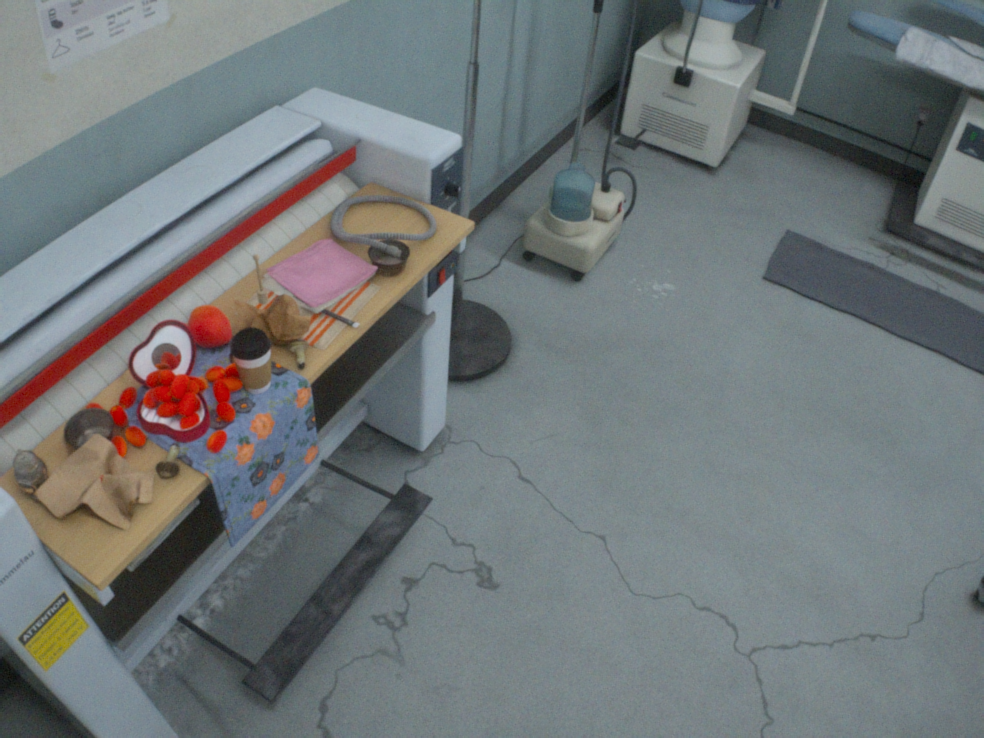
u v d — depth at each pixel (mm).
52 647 1136
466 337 2771
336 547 2155
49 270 1305
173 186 1517
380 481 2333
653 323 2957
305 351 1379
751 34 3983
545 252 3060
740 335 2953
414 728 1805
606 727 1843
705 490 2406
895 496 2438
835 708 1899
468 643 1983
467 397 2607
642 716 1869
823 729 1855
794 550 2264
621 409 2626
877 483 2473
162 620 1785
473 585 2109
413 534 2210
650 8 4181
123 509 1077
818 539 2297
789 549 2265
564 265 3062
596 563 2190
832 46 3794
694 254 3306
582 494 2361
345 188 1740
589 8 3460
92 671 1258
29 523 1068
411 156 1684
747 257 3330
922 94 3686
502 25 2778
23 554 1013
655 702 1898
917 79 3655
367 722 1805
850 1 3603
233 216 1527
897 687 1944
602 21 3679
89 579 1018
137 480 1094
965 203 3362
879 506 2404
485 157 3129
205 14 1545
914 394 2800
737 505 2373
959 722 1862
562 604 2088
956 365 2945
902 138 3883
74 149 1394
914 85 3682
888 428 2661
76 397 1239
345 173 1815
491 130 3074
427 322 1925
